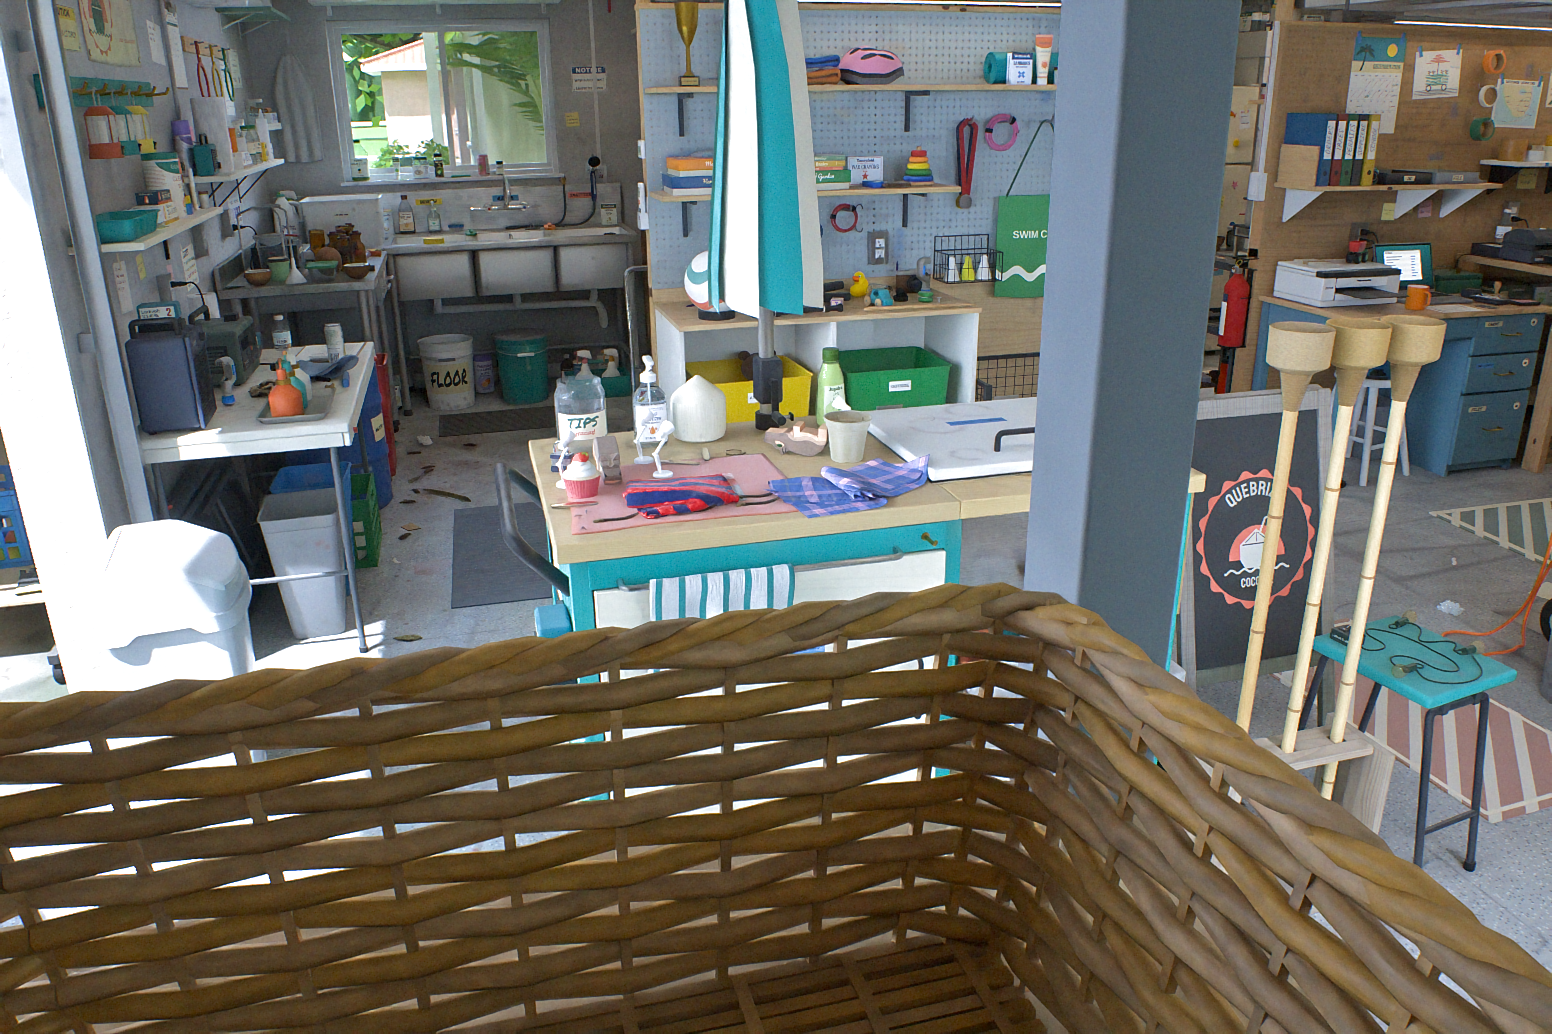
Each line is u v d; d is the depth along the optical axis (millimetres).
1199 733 234
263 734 256
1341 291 4670
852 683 293
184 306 4037
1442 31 4787
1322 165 4552
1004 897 299
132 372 3013
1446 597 3716
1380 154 4910
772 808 291
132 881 251
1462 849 2461
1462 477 4889
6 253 2688
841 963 300
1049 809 283
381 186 6243
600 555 1814
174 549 2521
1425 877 183
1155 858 245
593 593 2021
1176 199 298
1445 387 4839
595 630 276
